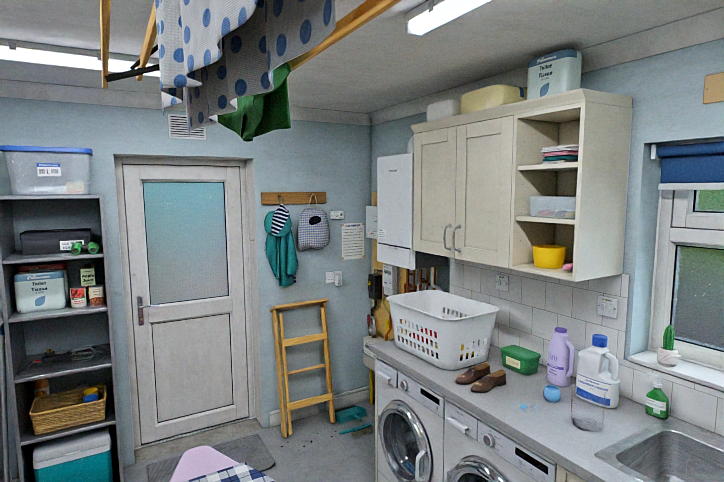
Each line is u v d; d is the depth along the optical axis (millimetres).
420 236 2615
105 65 1049
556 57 1879
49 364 2476
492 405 1869
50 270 2450
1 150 2258
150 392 3165
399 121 3271
